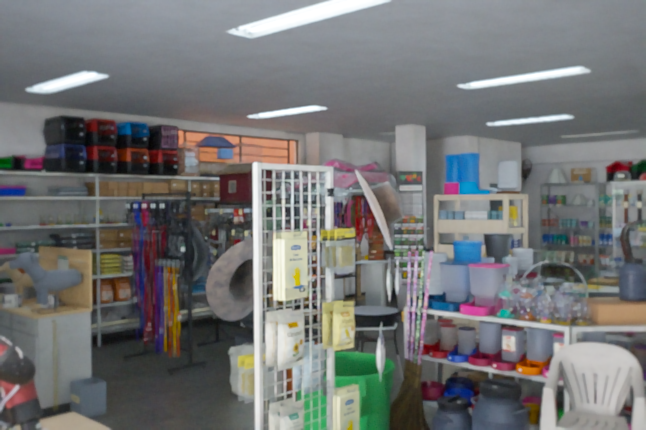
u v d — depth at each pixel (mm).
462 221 8998
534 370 4353
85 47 5053
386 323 5347
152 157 8675
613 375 3831
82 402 5379
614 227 7882
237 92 7131
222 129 9937
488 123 10053
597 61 5681
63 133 7619
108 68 5835
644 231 7593
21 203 7772
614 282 7137
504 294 4524
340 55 5384
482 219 8817
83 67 5785
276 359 2518
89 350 5710
